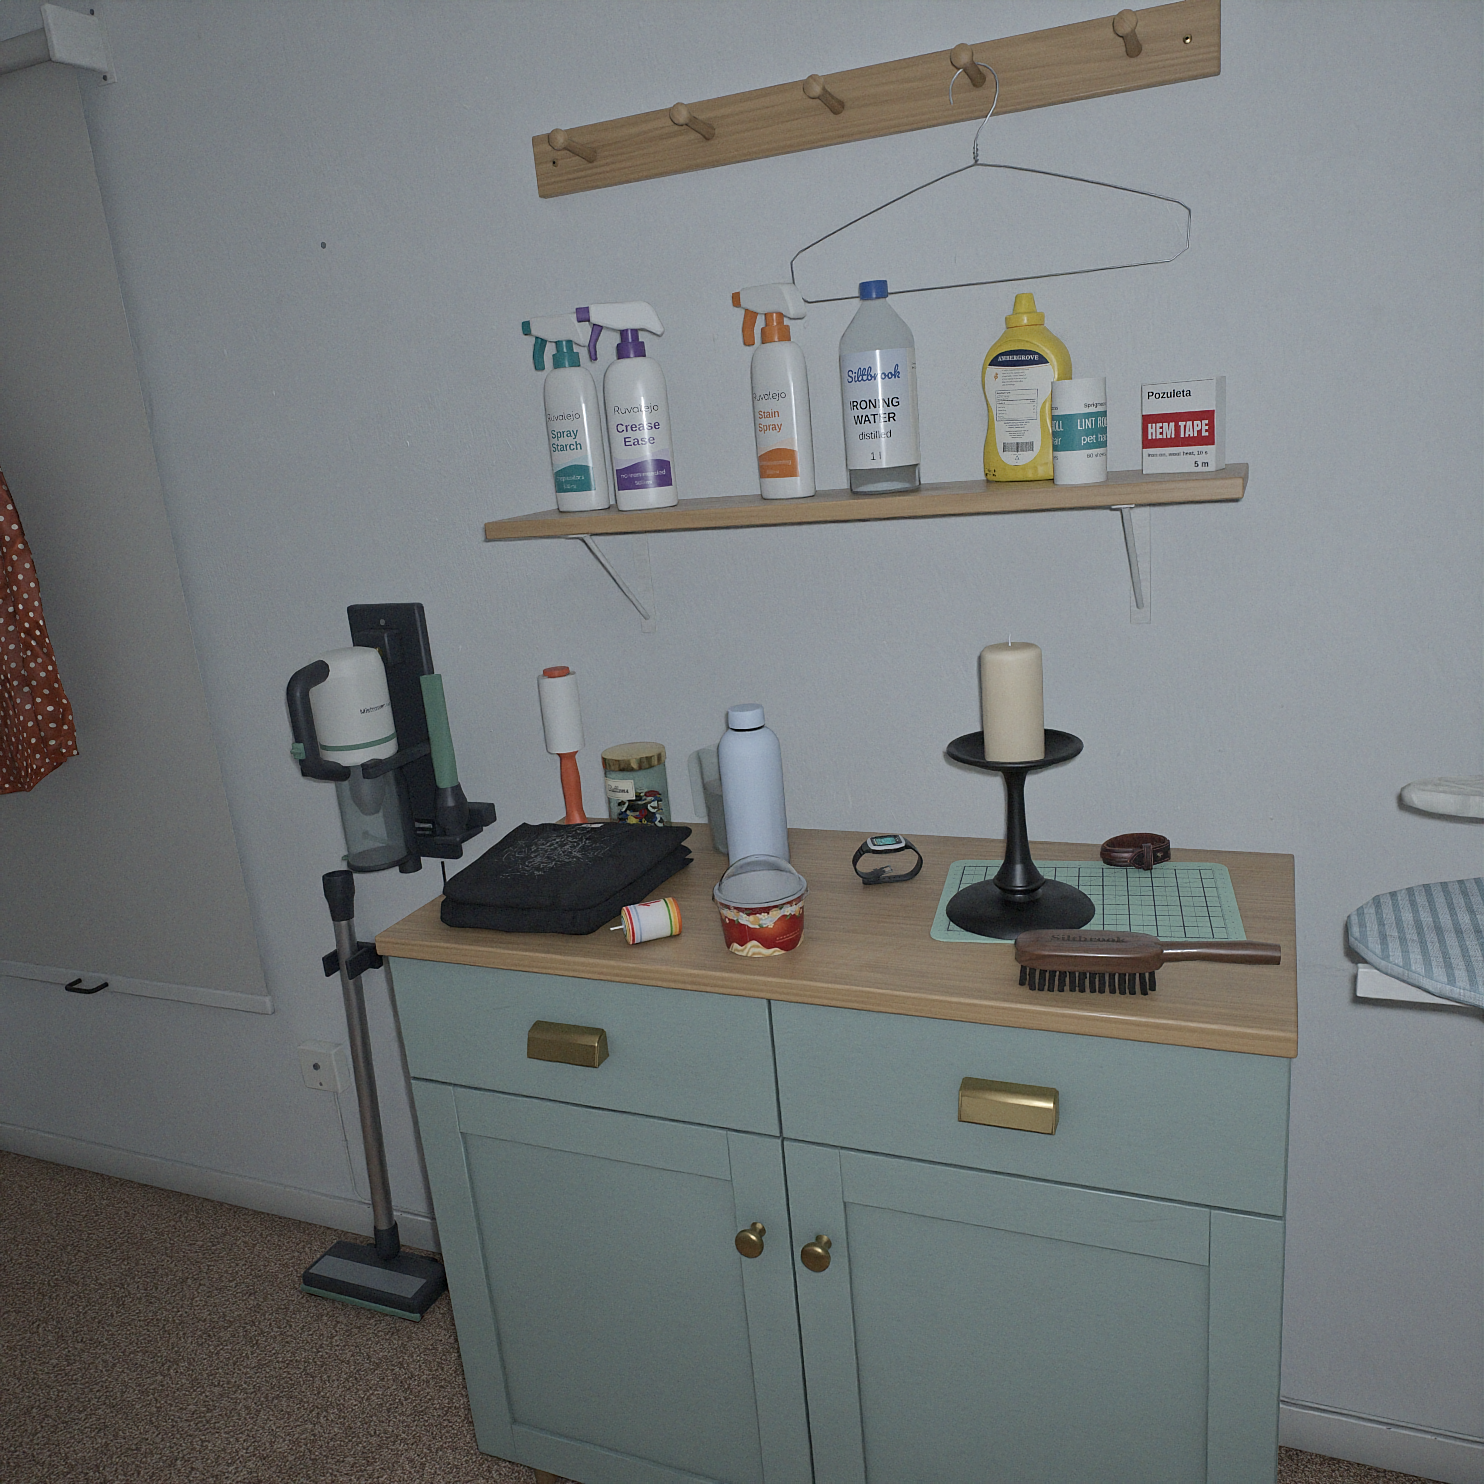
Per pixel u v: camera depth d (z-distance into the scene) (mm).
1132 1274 1133
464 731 1788
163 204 1741
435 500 1697
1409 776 1305
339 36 1560
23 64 1698
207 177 1699
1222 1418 1130
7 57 1691
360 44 1551
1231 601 1328
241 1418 1783
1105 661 1398
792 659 1551
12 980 2399
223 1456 1717
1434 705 1277
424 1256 2059
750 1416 1373
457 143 1537
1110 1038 1070
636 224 1474
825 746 1567
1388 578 1262
